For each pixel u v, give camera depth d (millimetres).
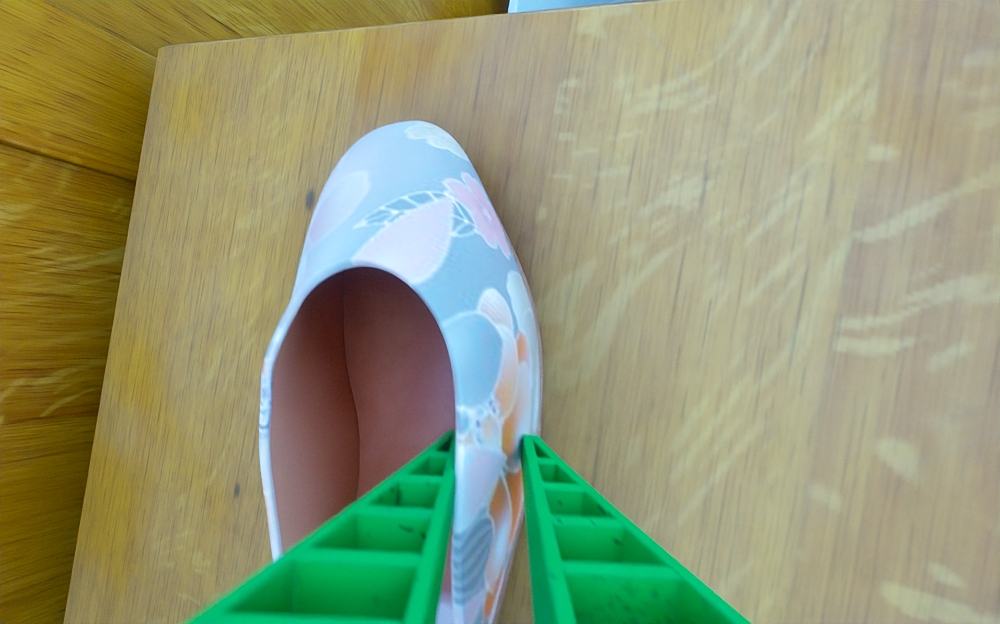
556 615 60
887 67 124
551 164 158
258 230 208
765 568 128
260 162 210
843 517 122
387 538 82
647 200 145
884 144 123
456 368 103
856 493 121
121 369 239
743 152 136
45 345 242
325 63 199
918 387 118
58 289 243
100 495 239
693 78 142
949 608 113
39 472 248
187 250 225
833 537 123
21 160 223
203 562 209
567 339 152
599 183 151
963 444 114
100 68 241
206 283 218
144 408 230
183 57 234
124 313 240
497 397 111
